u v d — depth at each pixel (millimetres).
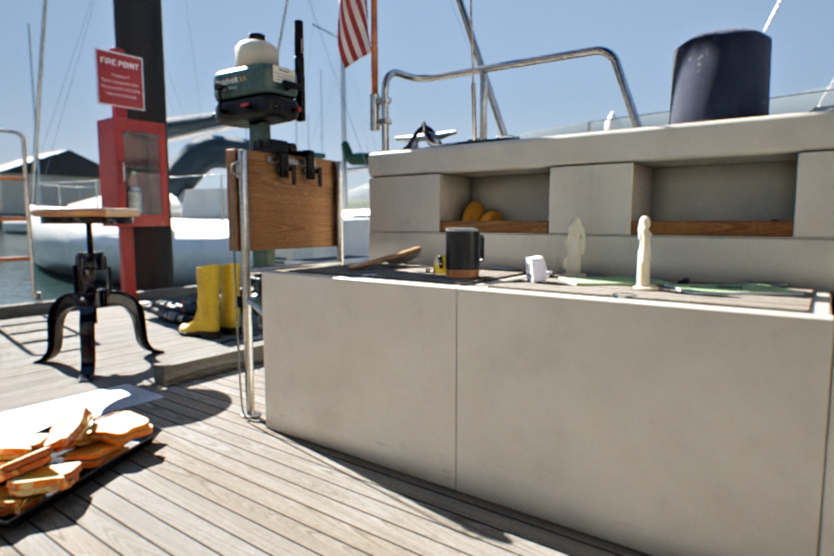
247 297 1659
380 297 1310
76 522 1102
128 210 2208
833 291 1176
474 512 1139
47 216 2076
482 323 1153
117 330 3021
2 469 1137
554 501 1090
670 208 1535
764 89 1311
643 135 1372
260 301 1906
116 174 3605
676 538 961
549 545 1023
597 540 1039
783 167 1376
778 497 866
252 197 1685
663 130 1345
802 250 1202
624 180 1407
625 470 1003
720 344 896
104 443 1402
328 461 1380
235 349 2271
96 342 2725
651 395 966
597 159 1444
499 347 1134
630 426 991
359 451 1391
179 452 1434
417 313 1250
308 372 1478
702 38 1320
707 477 924
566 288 1167
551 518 1097
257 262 1904
